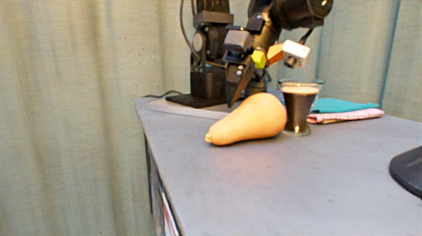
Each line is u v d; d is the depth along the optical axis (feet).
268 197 0.701
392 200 0.683
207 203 0.675
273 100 1.095
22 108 2.155
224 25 1.715
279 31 1.212
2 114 2.099
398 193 0.716
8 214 2.303
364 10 1.817
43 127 2.300
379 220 0.602
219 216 0.621
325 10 1.052
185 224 0.592
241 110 1.096
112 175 2.647
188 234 0.560
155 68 2.478
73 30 2.142
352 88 1.972
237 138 1.071
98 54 2.322
